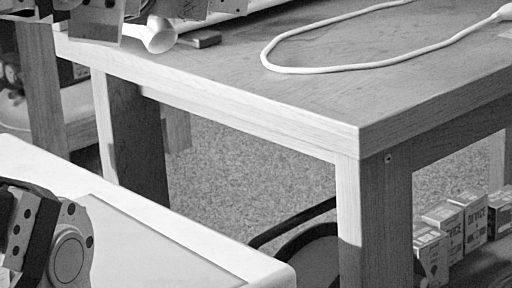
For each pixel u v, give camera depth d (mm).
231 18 1451
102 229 1199
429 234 2029
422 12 1482
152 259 1126
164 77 1342
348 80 1243
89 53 1459
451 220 2087
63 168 1365
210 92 1280
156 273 1099
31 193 742
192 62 1339
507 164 2264
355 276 1245
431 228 2050
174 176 3155
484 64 1266
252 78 1270
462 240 2130
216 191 3042
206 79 1280
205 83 1282
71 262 747
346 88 1218
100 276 1099
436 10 1487
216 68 1312
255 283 1072
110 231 1193
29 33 2874
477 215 2158
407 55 1296
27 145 1444
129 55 1388
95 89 1554
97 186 1307
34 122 2961
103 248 1156
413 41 1364
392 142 1150
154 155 1619
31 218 709
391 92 1198
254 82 1256
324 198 2957
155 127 1608
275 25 1464
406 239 1275
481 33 1379
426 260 2004
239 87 1243
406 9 1500
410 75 1246
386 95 1190
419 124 1174
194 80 1297
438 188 2969
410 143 1237
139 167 1606
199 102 1303
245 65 1316
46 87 2951
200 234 1174
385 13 1488
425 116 1178
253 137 3394
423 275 1675
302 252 1643
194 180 3120
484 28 1398
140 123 1587
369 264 1239
